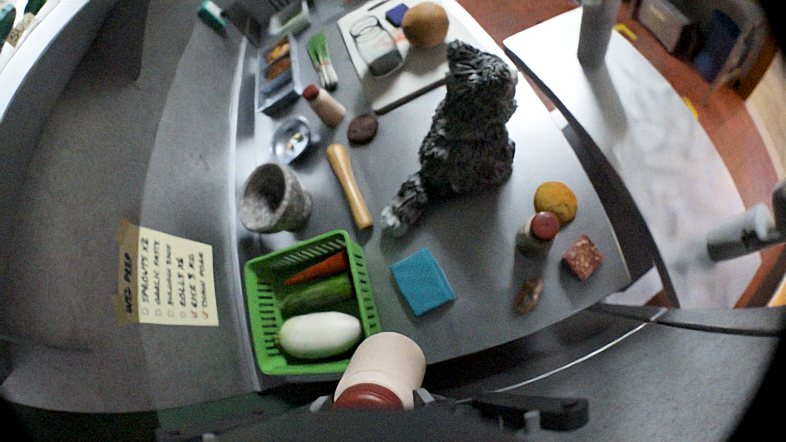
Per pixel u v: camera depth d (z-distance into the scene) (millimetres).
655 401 98
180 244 424
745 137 578
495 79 290
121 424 163
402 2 684
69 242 216
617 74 520
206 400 318
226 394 360
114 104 346
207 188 542
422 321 429
